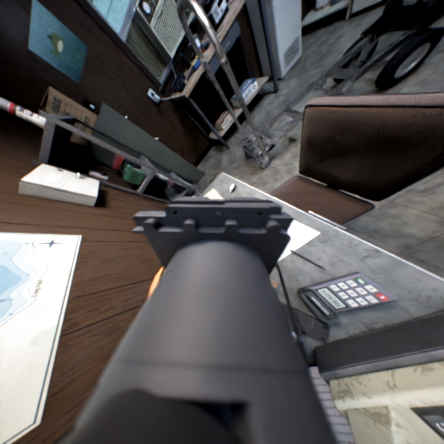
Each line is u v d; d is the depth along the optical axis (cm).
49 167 62.1
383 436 16.1
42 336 24.9
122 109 129.7
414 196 71.9
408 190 73.7
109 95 119.0
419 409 16.8
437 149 26.0
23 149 75.2
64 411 20.2
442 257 62.5
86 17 88.0
